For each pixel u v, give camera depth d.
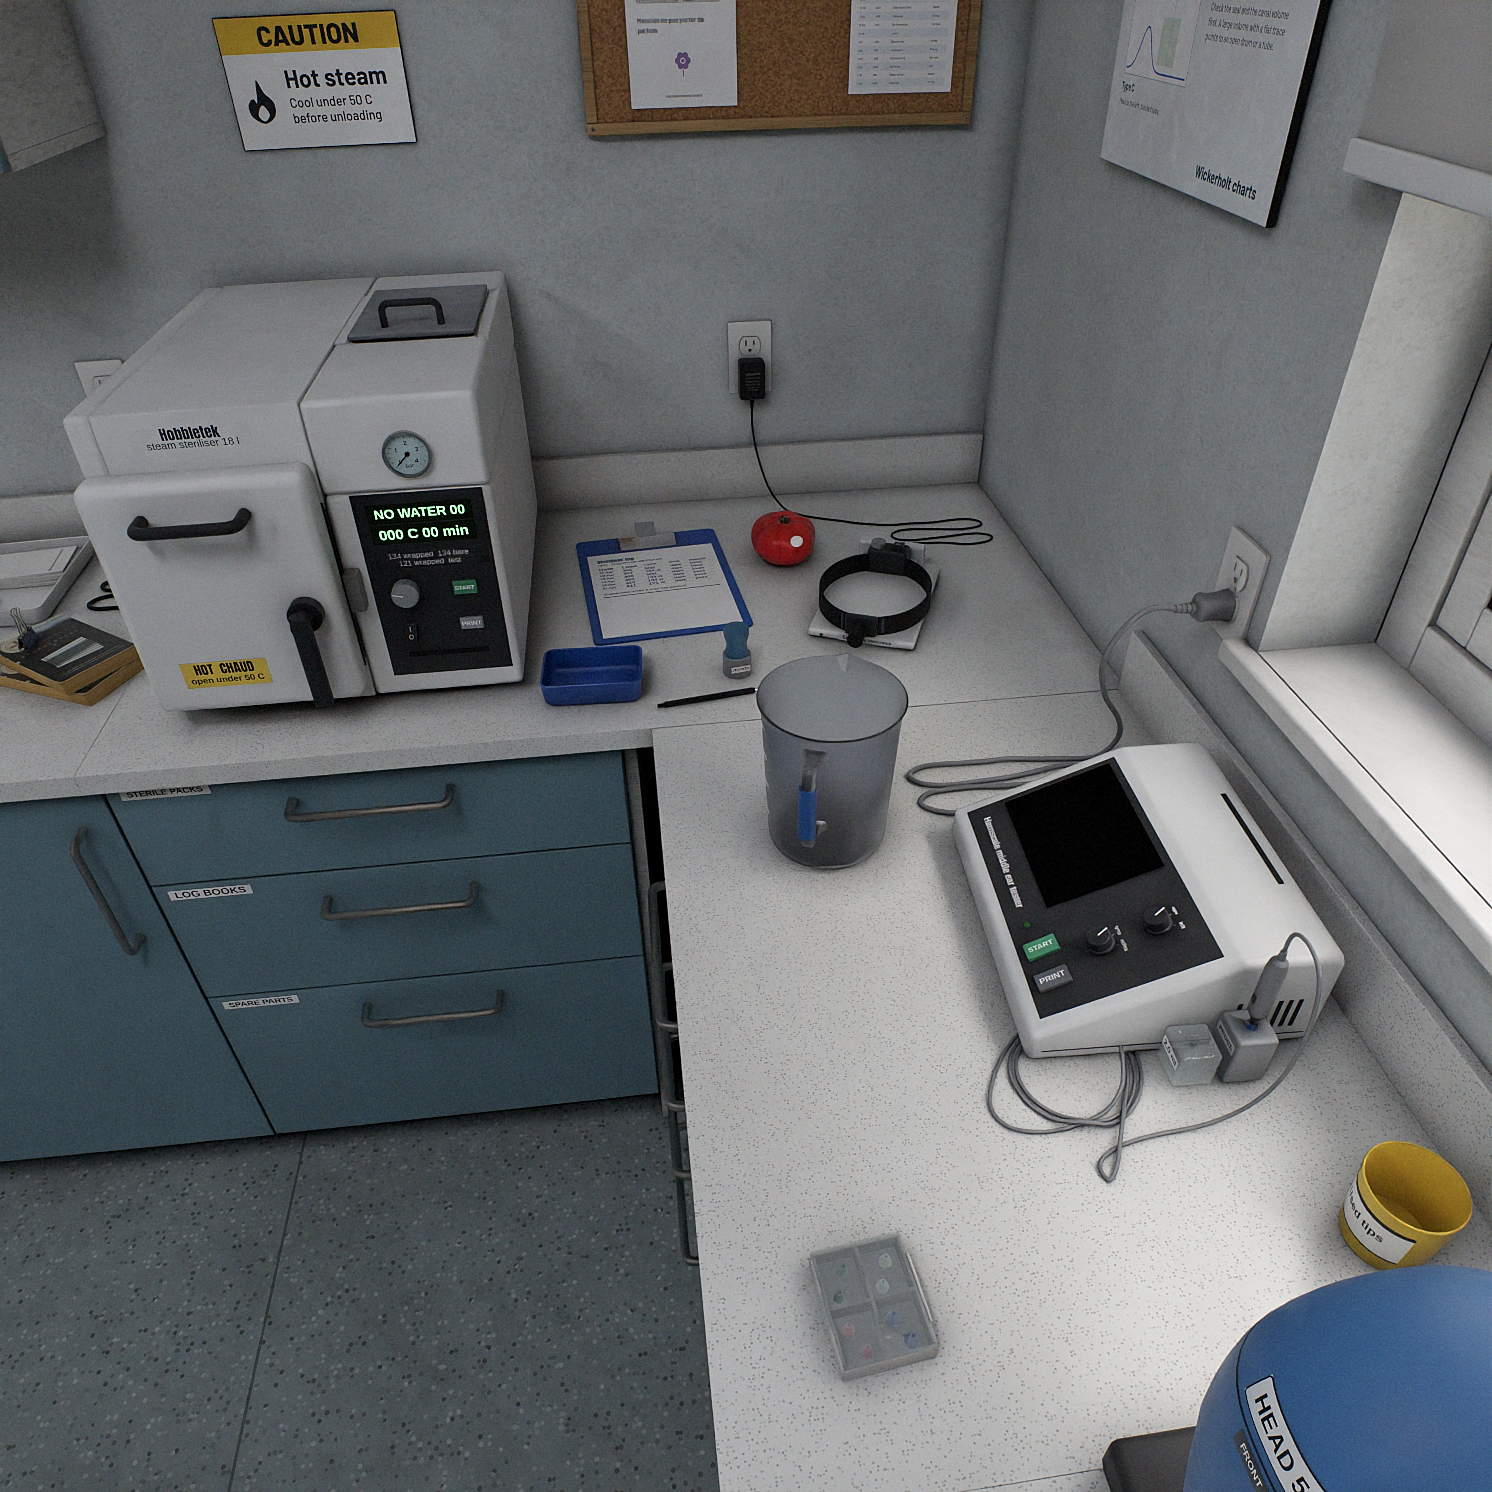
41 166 1.436
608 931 1.563
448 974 1.581
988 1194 0.827
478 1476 1.450
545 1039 1.696
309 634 1.192
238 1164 1.833
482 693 1.388
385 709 1.363
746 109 1.492
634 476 1.808
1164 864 0.964
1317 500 0.973
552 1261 1.693
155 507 1.122
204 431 1.131
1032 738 1.294
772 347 1.718
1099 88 1.295
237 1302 1.643
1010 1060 0.922
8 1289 1.657
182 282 1.550
